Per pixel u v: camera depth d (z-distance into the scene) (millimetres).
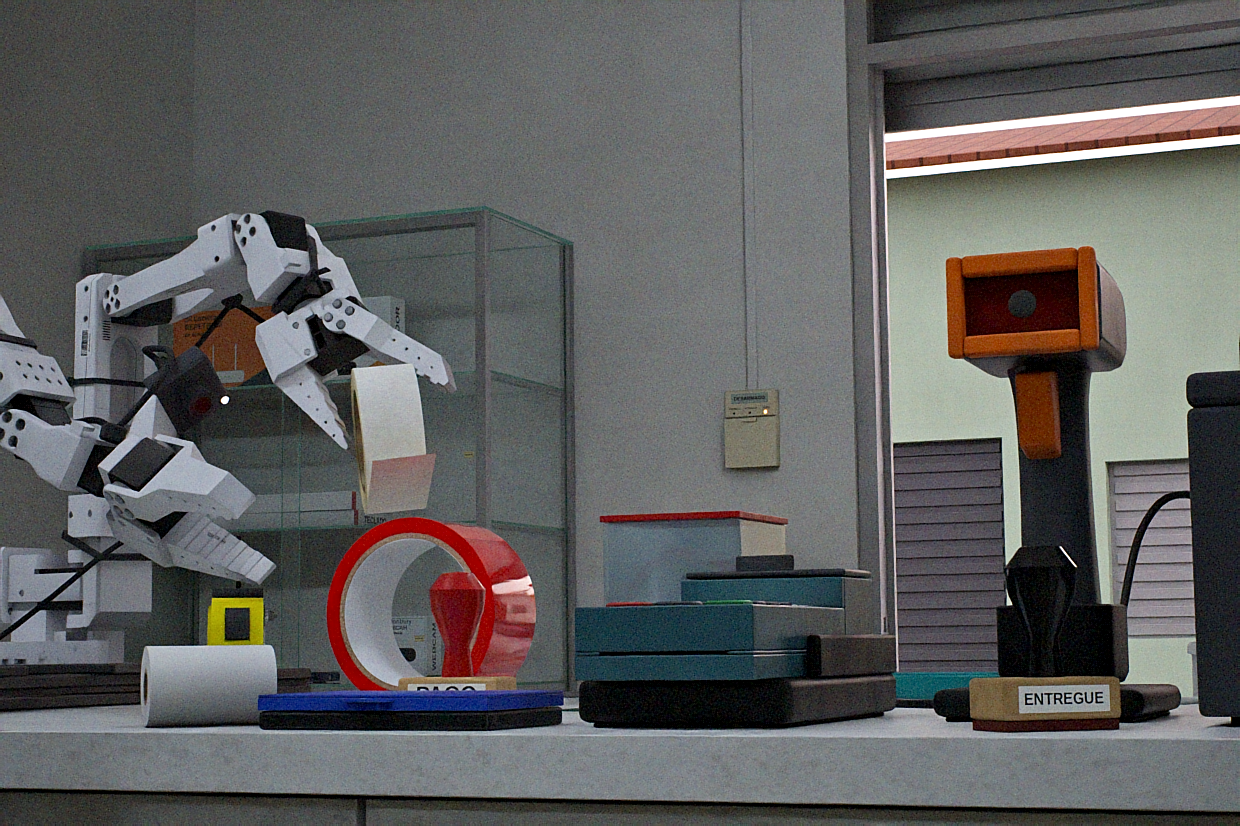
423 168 4445
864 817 795
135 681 1367
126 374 1441
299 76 4587
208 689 943
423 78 4466
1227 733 766
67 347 4233
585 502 4226
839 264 4066
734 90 4186
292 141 4578
